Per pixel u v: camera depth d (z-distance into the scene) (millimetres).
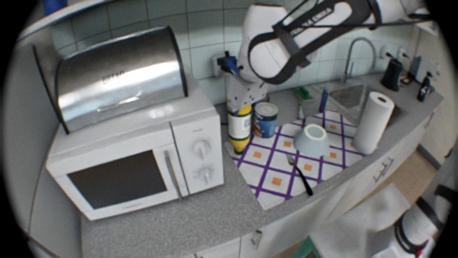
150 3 615
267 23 395
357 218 519
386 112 592
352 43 1018
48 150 527
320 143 712
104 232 491
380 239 415
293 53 306
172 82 505
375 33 1162
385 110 589
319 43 281
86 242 452
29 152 399
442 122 1481
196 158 527
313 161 715
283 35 301
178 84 513
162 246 482
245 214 567
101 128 445
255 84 529
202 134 489
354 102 1300
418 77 1359
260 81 526
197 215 564
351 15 229
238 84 520
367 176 980
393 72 1141
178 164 514
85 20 534
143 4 606
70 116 413
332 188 641
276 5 380
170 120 467
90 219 498
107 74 437
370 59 1306
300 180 653
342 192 888
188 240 502
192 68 849
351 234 482
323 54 1090
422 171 1654
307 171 681
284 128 864
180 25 717
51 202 454
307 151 731
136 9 606
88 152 383
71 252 446
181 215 563
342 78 1180
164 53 486
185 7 679
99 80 429
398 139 788
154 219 547
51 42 506
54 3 306
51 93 614
